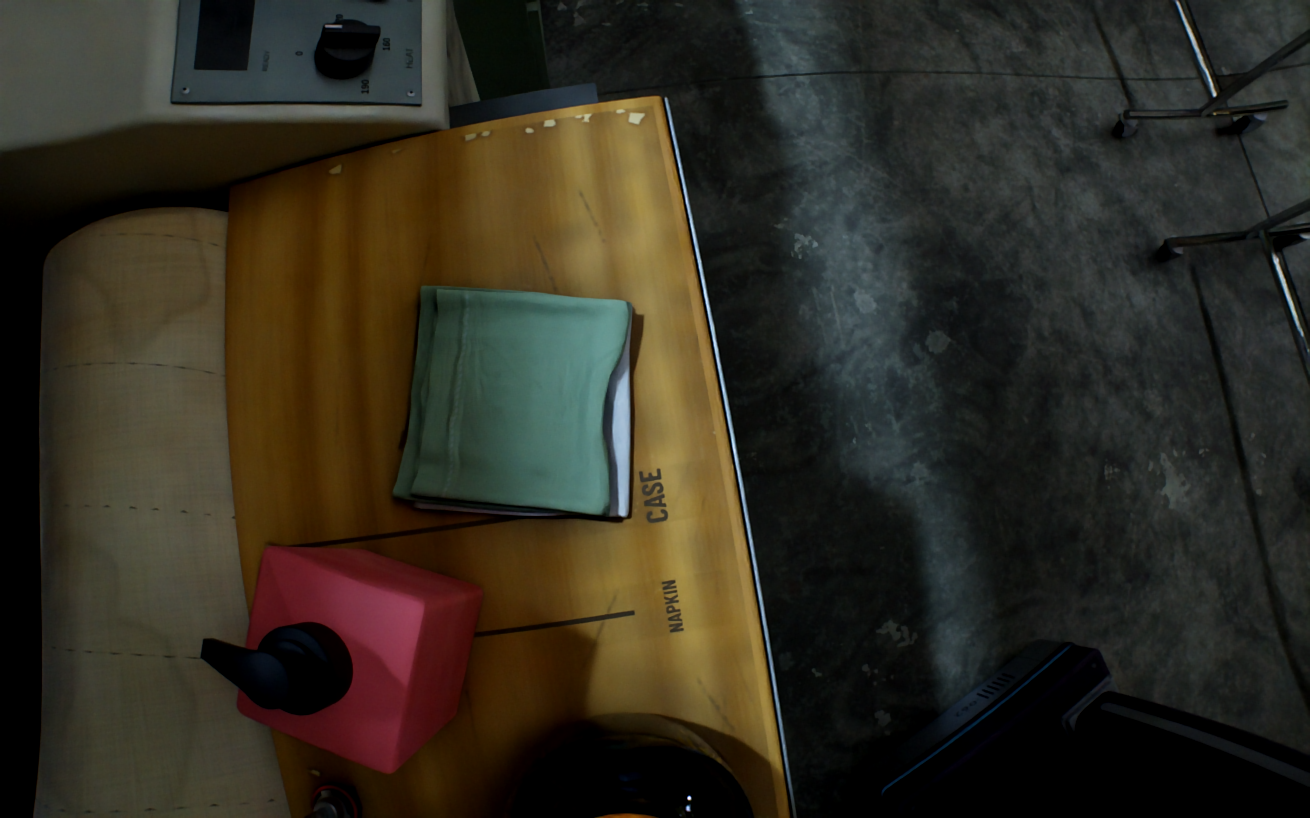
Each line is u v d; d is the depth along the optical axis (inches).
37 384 18.55
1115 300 57.12
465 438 16.03
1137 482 54.37
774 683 15.98
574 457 16.05
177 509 15.06
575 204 17.68
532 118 18.07
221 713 14.47
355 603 11.05
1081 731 39.98
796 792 49.41
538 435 16.10
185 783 13.62
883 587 52.28
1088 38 62.39
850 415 54.36
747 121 58.25
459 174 17.73
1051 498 53.86
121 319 15.27
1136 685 51.35
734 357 54.77
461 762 15.34
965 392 55.03
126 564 14.25
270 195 17.50
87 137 13.89
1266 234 52.81
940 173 58.25
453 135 17.92
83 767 13.42
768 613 51.71
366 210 17.49
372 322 17.01
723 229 56.47
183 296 16.14
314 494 16.25
